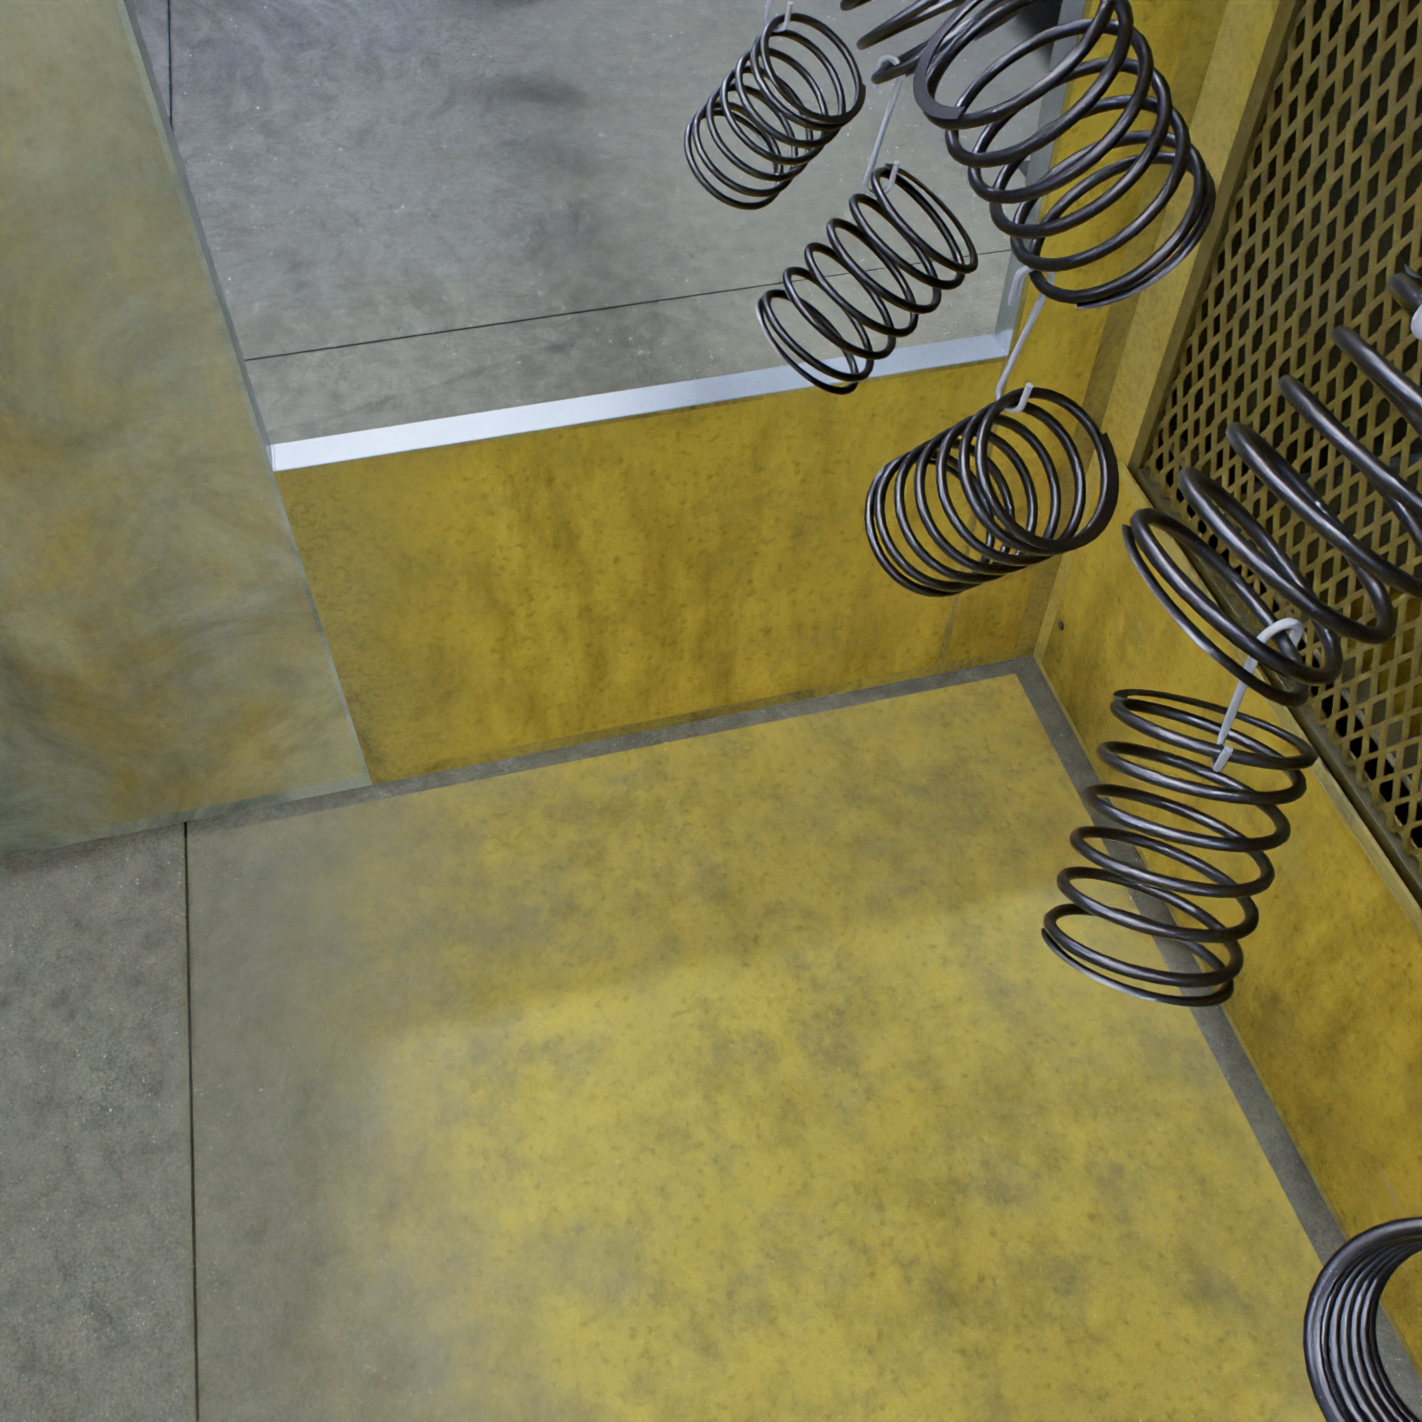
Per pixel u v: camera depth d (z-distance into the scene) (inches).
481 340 98.54
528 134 116.60
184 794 70.54
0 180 44.71
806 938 68.12
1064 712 77.26
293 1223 59.23
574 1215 59.48
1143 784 69.41
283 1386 55.18
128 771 68.13
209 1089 63.00
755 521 65.66
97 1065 63.69
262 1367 55.62
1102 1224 59.43
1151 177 56.13
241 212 108.70
